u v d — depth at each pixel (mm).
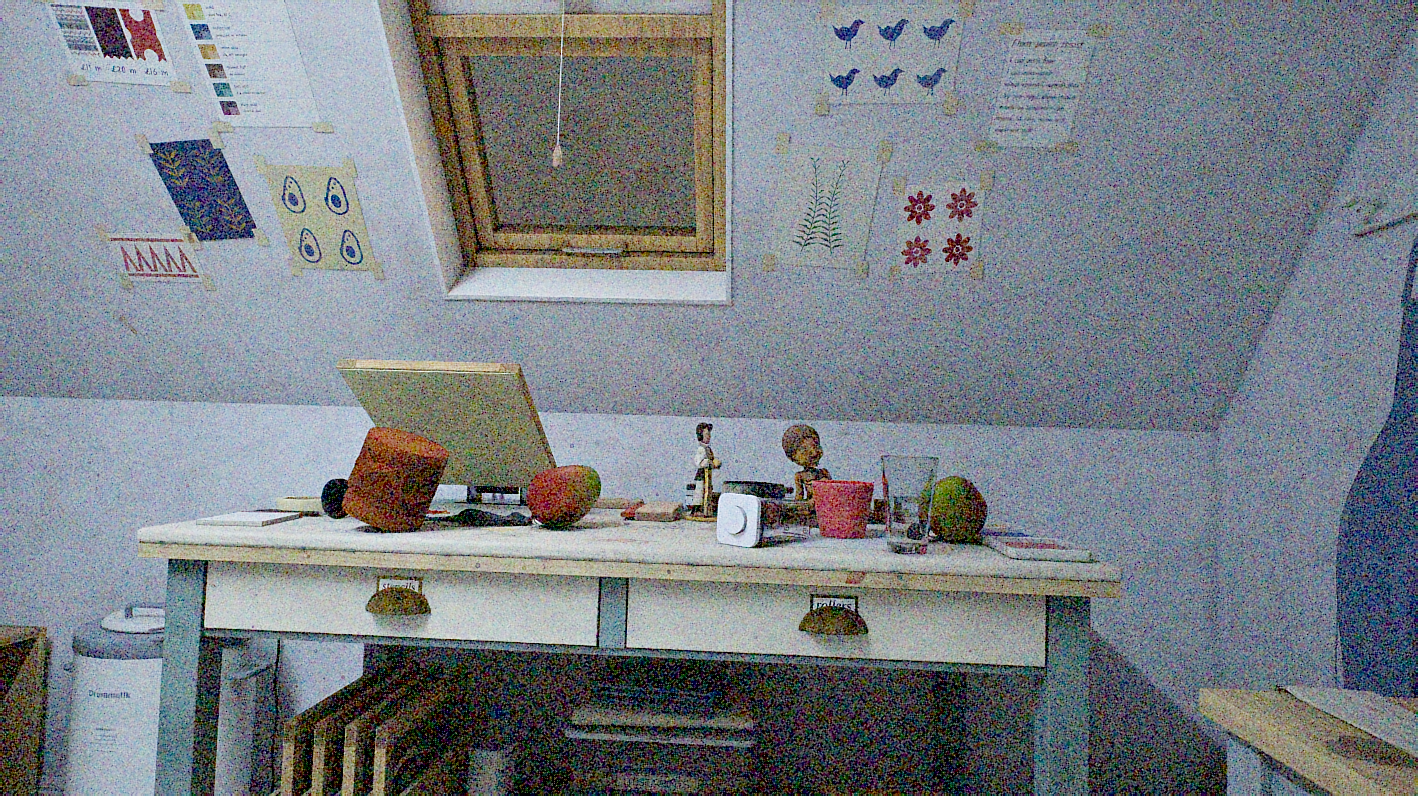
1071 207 1628
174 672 1274
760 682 1977
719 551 1208
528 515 1625
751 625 1227
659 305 1829
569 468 1432
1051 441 1964
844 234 1693
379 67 1548
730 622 1229
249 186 1716
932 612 1213
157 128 1651
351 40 1521
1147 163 1564
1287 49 1427
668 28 1594
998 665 1212
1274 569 1714
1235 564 1852
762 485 1491
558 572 1220
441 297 1853
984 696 1944
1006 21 1429
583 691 1807
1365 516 1395
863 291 1773
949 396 1930
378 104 1592
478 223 1905
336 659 2041
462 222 1878
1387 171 1436
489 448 1687
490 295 1837
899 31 1449
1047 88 1491
